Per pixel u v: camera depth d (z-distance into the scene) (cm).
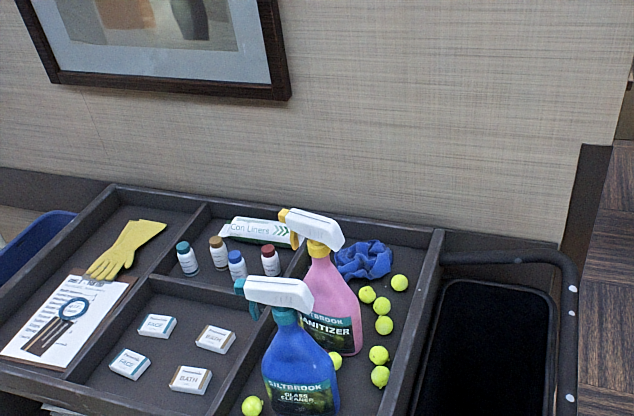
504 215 107.4
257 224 115.0
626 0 78.8
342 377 90.3
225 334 97.8
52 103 129.9
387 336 95.8
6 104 135.4
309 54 100.0
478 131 98.4
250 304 72.9
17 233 170.1
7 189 156.0
